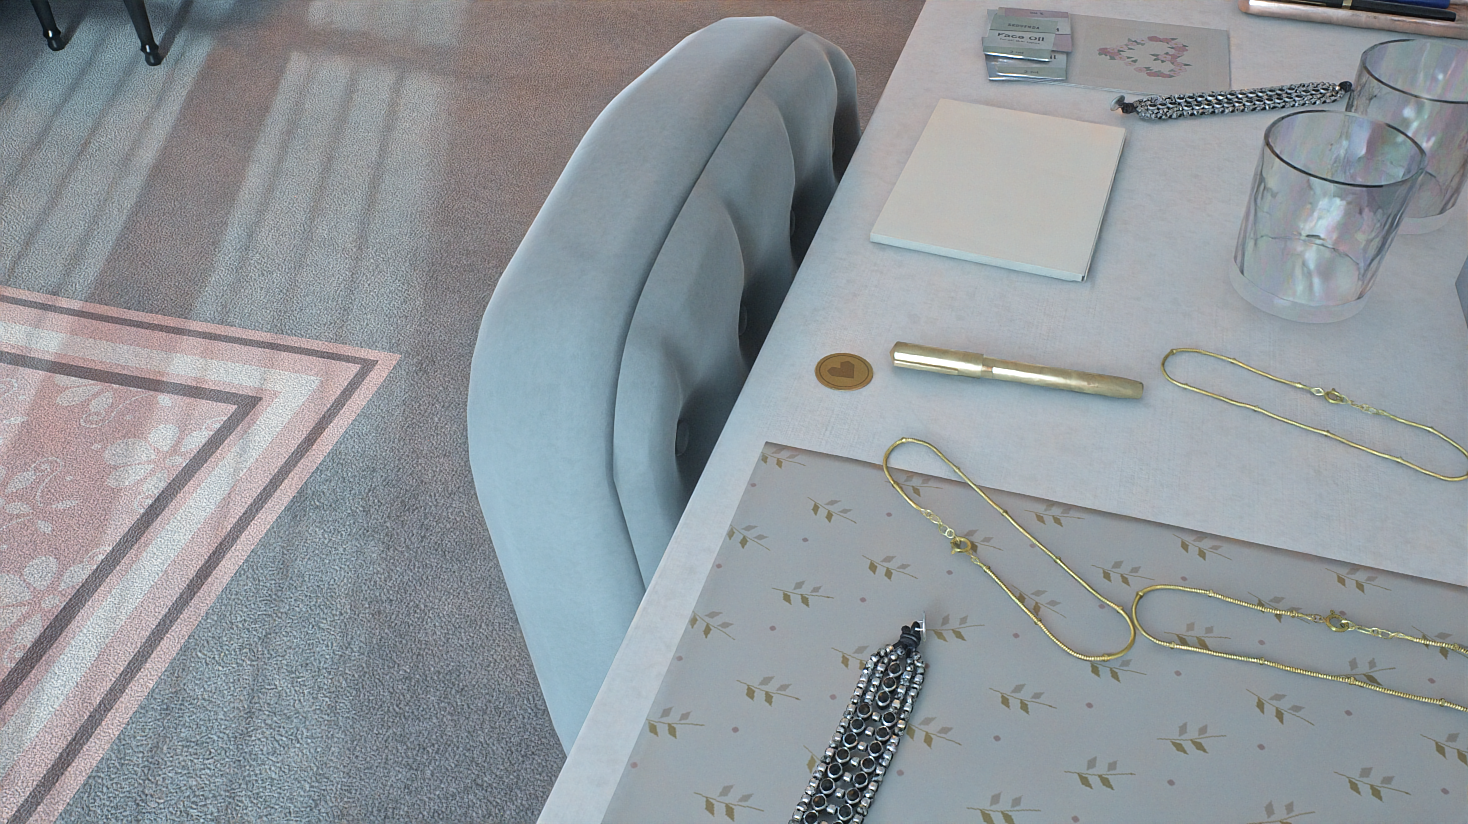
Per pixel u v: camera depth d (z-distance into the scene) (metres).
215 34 2.717
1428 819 0.486
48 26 2.625
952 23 1.014
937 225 0.784
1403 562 0.584
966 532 0.600
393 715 1.416
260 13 2.795
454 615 1.523
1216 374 0.686
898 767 0.504
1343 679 0.532
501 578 1.566
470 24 2.747
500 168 2.296
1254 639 0.551
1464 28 0.978
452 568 1.578
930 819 0.487
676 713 0.524
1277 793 0.495
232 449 1.735
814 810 0.485
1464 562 0.584
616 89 2.520
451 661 1.471
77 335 1.926
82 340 1.917
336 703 1.429
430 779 1.355
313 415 1.786
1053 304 0.734
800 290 0.745
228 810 1.329
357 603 1.537
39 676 1.452
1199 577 0.578
